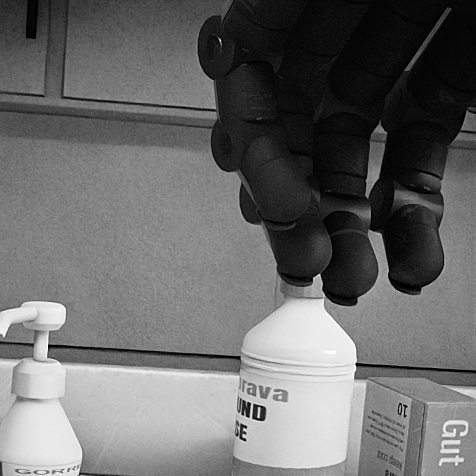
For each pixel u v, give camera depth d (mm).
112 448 1033
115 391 1025
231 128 476
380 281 1056
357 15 479
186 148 1021
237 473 883
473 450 891
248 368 870
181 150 1021
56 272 1026
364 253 513
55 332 1034
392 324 1063
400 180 537
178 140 1019
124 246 1028
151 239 1030
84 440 1029
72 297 1030
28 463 817
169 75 1011
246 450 873
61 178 1014
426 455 879
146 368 1034
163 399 1031
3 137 1004
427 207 539
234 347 1051
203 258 1037
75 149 1012
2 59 995
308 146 510
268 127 478
